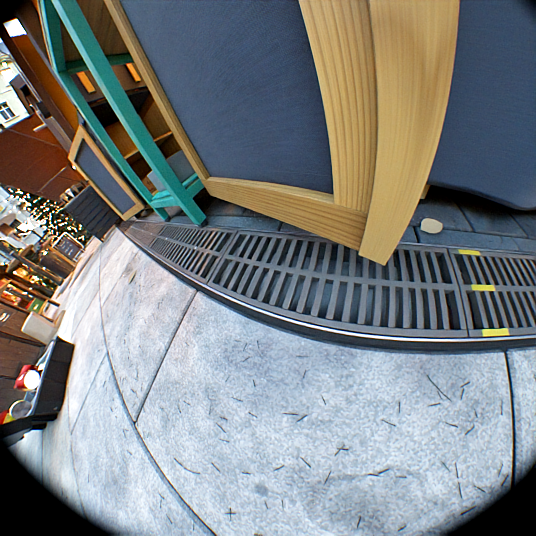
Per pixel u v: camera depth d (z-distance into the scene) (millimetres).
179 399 119
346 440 59
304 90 76
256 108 112
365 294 187
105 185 585
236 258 313
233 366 160
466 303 102
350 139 75
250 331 198
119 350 188
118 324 250
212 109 143
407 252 210
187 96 143
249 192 222
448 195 238
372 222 99
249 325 205
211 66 87
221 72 90
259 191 201
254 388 132
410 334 122
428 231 203
